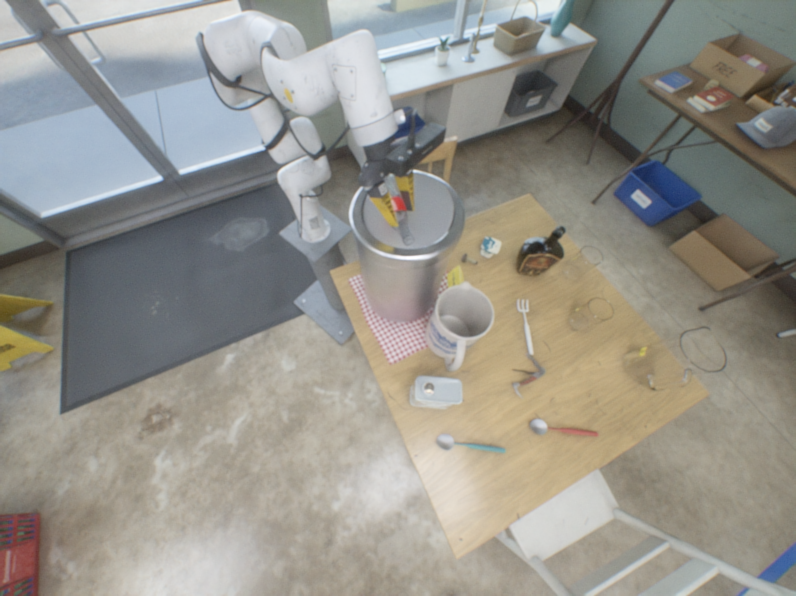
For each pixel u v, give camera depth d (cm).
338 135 217.8
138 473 137.9
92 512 130.9
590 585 73.4
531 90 251.4
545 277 99.5
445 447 76.3
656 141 170.1
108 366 160.4
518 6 361.6
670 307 175.7
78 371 159.2
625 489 134.4
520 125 250.7
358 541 126.5
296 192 90.1
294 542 126.4
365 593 118.8
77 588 119.0
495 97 208.4
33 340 156.3
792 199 162.1
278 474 137.9
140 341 166.8
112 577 120.7
